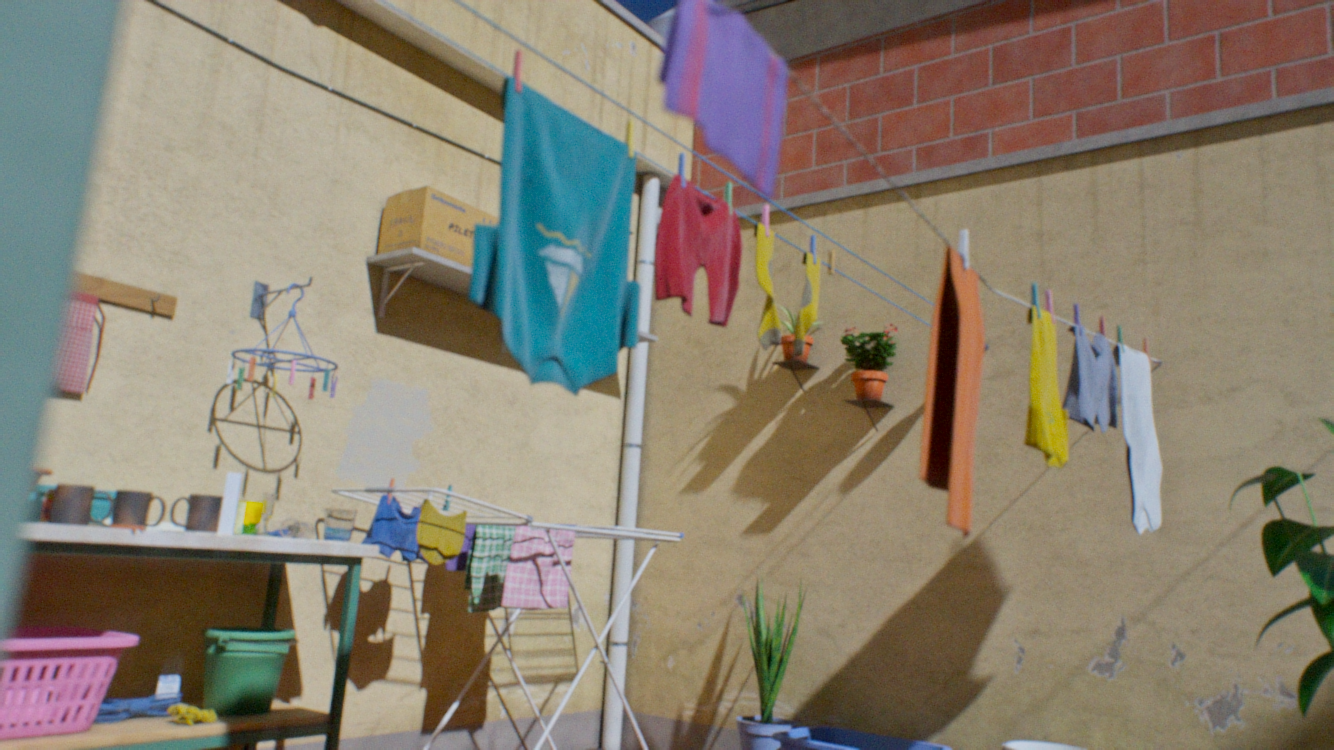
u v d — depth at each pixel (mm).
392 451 3629
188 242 3080
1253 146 3383
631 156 2096
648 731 4364
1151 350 3443
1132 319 3499
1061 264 3685
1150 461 3168
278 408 3281
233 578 3122
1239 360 3279
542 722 3981
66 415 2774
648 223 4840
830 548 4014
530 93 1864
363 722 3461
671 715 4310
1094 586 3404
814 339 4250
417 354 3752
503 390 4094
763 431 4312
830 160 4585
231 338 3168
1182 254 3446
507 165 1806
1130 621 3319
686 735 4246
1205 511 3252
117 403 2882
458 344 3917
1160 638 3258
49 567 2717
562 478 4341
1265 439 3193
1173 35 3780
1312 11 3518
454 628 3807
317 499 3373
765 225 2534
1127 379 2994
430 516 3168
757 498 4264
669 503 4538
